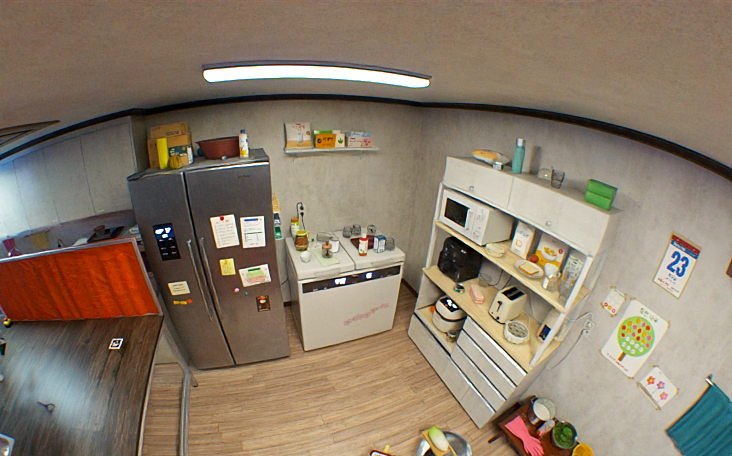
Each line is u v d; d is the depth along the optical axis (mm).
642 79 222
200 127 1884
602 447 717
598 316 1004
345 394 1908
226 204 1492
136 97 975
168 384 1790
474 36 400
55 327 1142
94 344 1139
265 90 1612
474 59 571
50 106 506
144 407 923
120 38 292
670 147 489
